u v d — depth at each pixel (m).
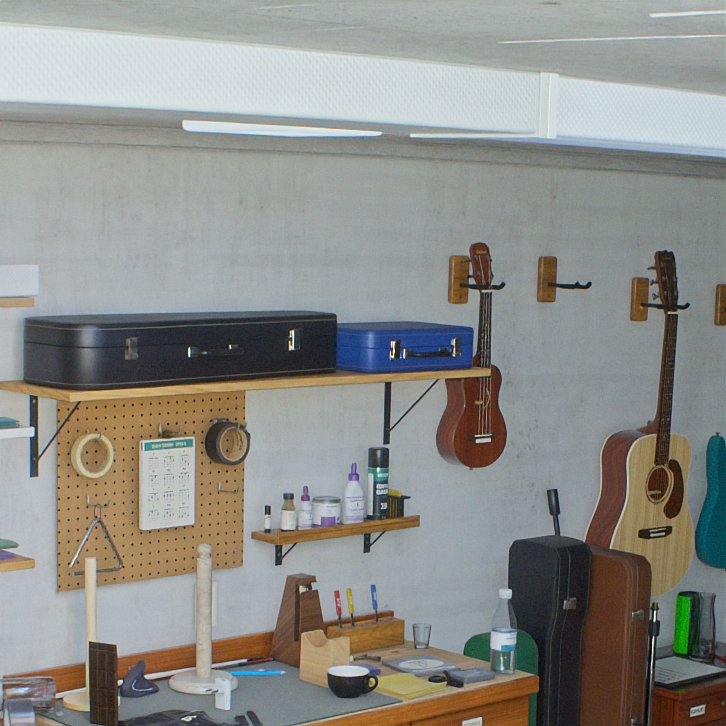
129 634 4.503
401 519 4.923
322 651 4.515
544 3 1.356
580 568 5.103
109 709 4.112
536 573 5.088
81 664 4.395
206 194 4.445
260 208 4.565
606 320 5.528
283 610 4.746
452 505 5.203
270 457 4.720
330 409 4.833
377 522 4.864
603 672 5.204
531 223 5.239
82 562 4.345
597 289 5.478
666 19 1.429
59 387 3.998
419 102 1.976
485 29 1.588
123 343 4.013
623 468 5.532
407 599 5.141
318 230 4.705
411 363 4.640
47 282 4.178
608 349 5.555
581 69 2.029
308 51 1.874
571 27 1.535
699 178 5.724
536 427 5.391
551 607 5.063
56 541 4.312
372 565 5.028
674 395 5.808
